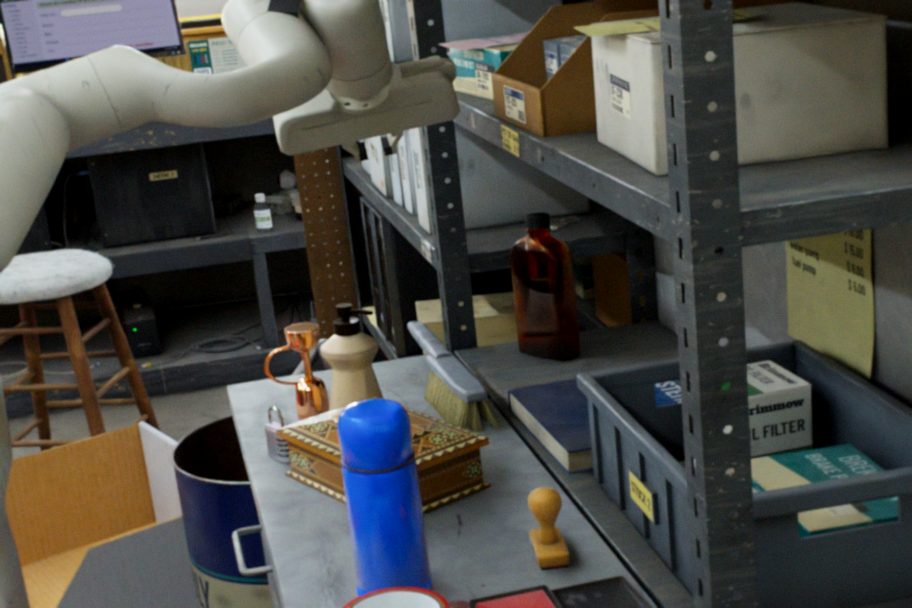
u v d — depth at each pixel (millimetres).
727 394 1068
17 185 1271
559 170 1334
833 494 1173
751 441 1425
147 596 2955
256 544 2535
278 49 1345
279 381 1761
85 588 2870
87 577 2866
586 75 1397
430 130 1901
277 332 4818
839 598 1213
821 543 1193
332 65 1376
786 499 1165
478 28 2153
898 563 1215
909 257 1337
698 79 993
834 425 1460
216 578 2599
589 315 2413
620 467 1407
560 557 1326
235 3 1398
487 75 1674
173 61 8077
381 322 2657
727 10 984
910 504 1200
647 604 1236
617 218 2092
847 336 1480
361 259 2885
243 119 1365
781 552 1188
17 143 1262
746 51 1154
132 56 1345
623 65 1224
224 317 5076
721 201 1024
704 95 998
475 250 1982
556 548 1337
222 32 8079
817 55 1164
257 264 4578
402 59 2140
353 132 1549
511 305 2336
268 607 2573
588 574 1316
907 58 1282
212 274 5230
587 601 1261
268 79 1339
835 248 1474
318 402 1756
